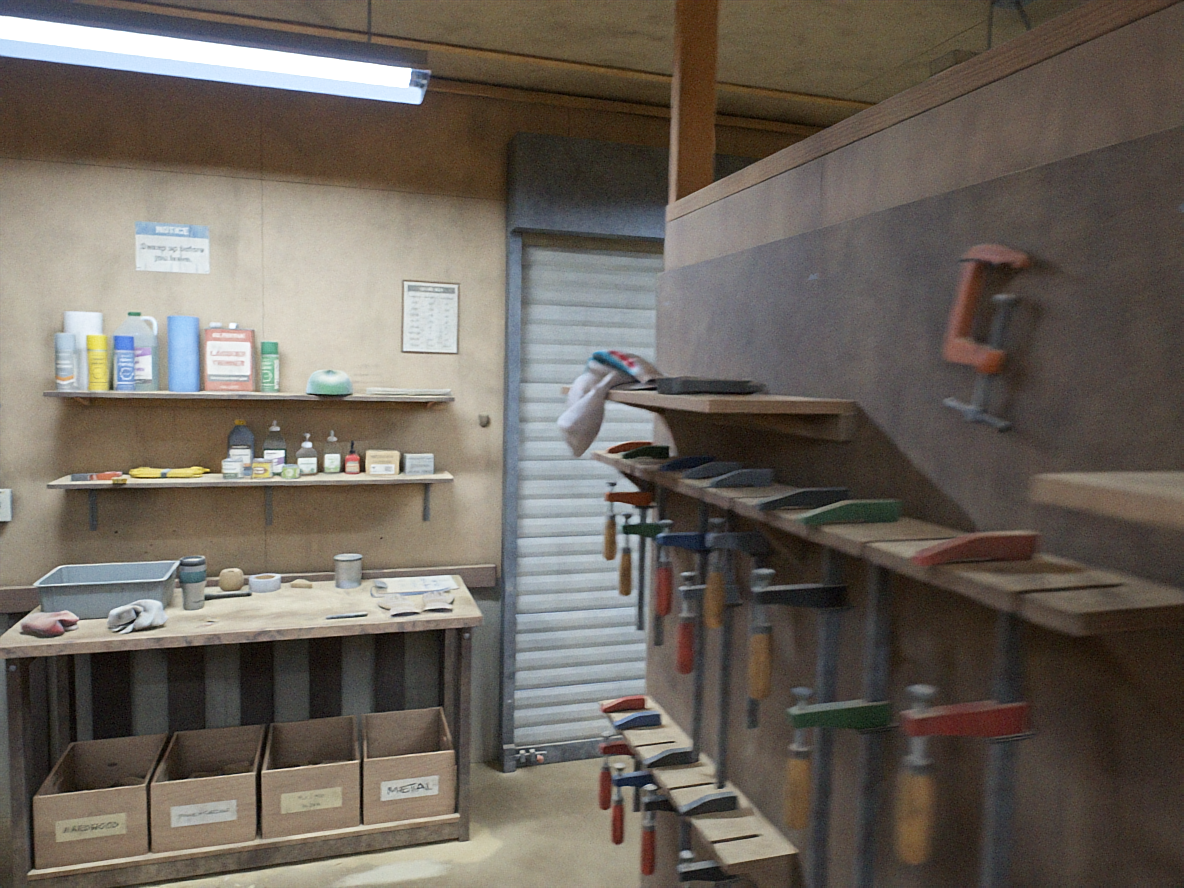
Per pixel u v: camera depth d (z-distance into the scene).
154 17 2.216
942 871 0.987
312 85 2.513
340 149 3.318
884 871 1.091
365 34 2.946
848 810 1.168
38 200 3.028
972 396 0.938
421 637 3.586
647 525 1.698
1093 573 0.761
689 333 1.688
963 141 0.976
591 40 2.975
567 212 3.399
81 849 2.725
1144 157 0.738
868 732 1.022
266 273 3.277
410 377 3.477
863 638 1.133
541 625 3.665
